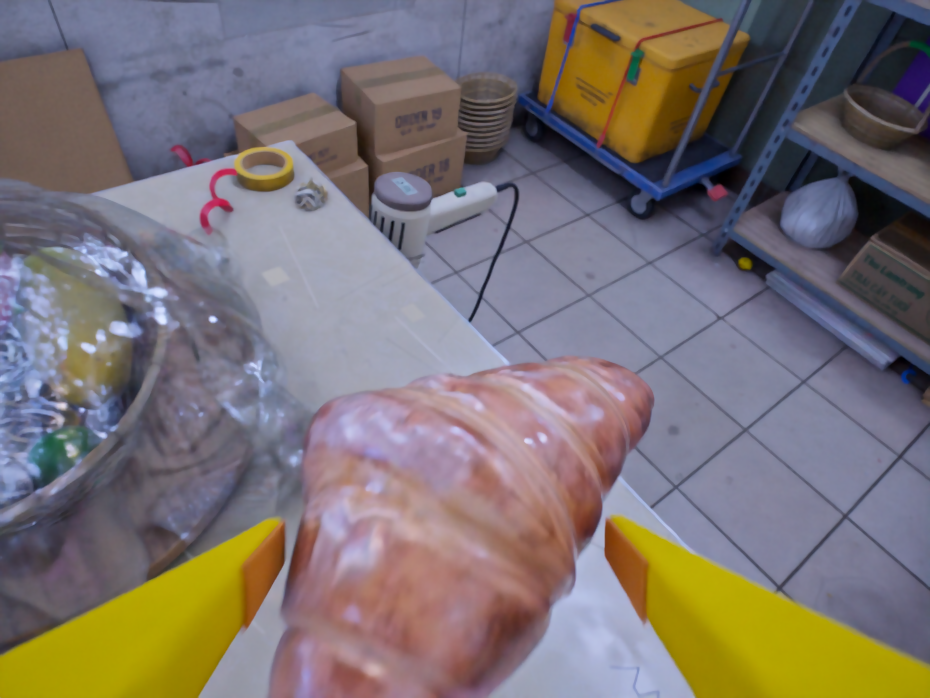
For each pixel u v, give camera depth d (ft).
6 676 0.248
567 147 8.038
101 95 5.015
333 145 5.786
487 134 7.109
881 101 6.072
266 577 0.421
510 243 6.581
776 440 5.217
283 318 1.947
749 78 7.023
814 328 6.219
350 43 6.103
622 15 6.501
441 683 0.387
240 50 5.475
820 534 4.665
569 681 1.339
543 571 0.409
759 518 4.699
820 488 4.943
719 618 0.302
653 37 6.164
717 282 6.533
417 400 0.430
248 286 2.023
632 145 6.722
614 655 1.385
